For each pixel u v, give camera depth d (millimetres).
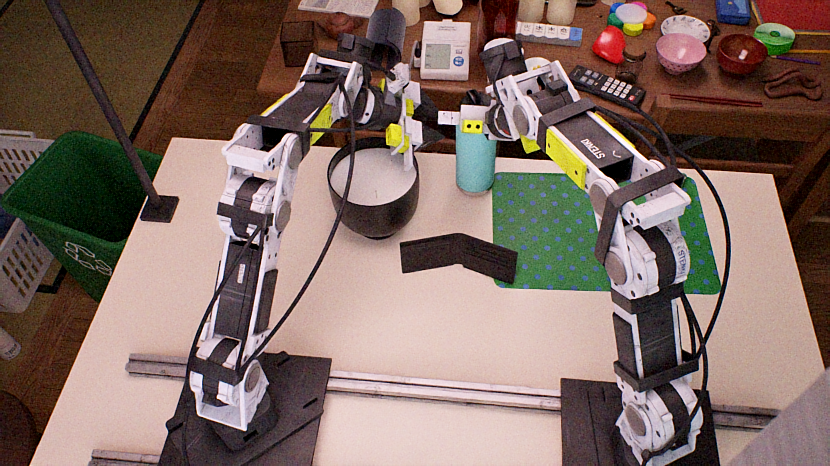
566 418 1043
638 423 879
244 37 2884
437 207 1339
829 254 2171
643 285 769
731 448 1047
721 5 1762
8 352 1989
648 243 768
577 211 1323
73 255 1832
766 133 1457
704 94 1609
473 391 1084
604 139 828
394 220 1197
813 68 1654
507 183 1369
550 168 1392
